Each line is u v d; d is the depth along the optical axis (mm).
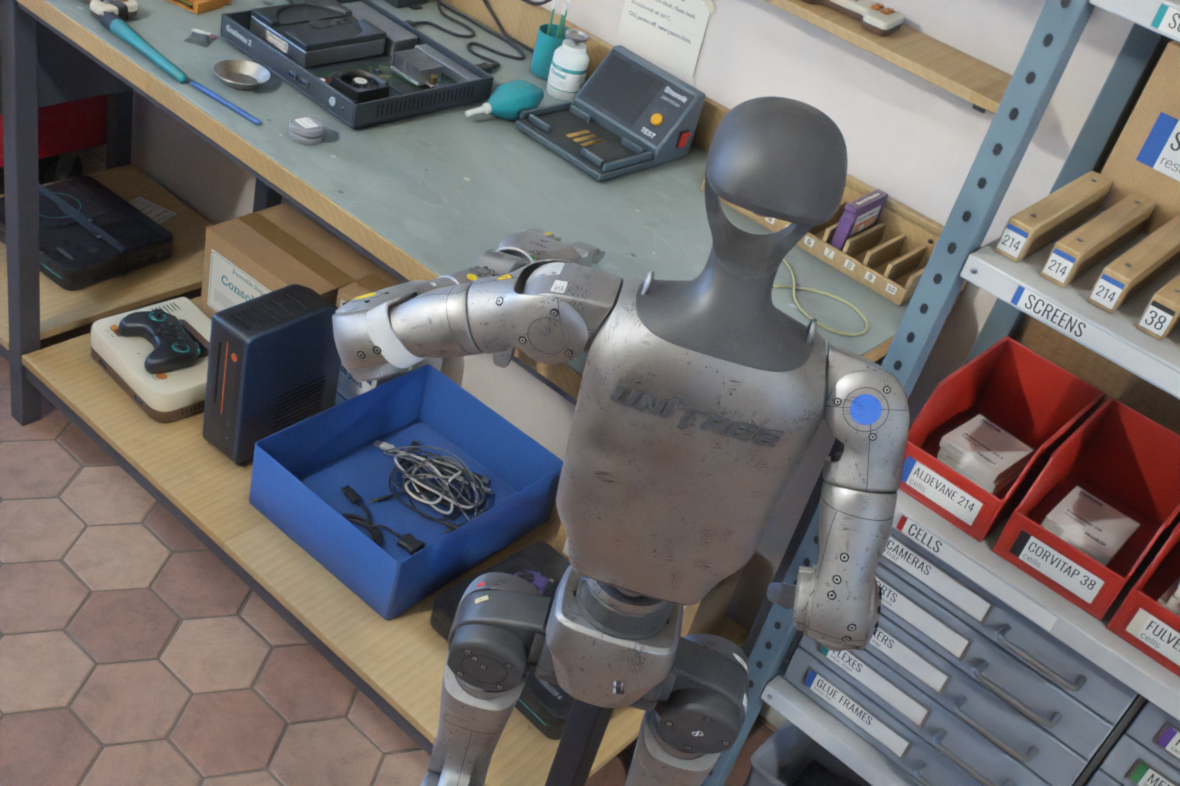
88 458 2431
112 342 2337
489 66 1993
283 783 1974
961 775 1611
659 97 1862
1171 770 1424
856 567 1131
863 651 1647
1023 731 1531
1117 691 1434
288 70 1795
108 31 1823
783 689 1746
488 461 2378
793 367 1094
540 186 1741
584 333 1126
